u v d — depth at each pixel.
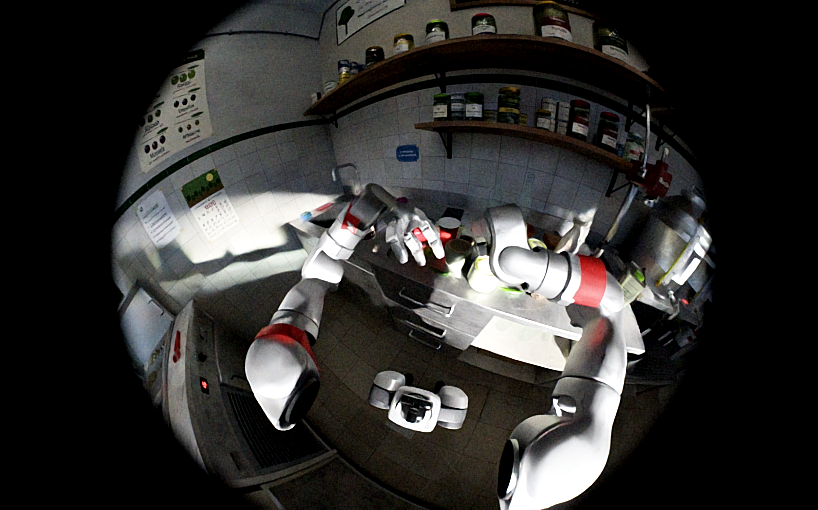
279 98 0.484
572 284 0.105
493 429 0.492
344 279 0.903
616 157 0.167
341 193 1.323
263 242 0.792
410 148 0.787
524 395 0.617
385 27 0.287
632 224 0.291
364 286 0.765
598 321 0.080
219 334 0.402
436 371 0.881
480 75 0.371
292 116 0.636
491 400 0.655
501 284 0.408
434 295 0.470
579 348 0.078
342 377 0.836
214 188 0.387
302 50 0.349
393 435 0.532
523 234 0.142
